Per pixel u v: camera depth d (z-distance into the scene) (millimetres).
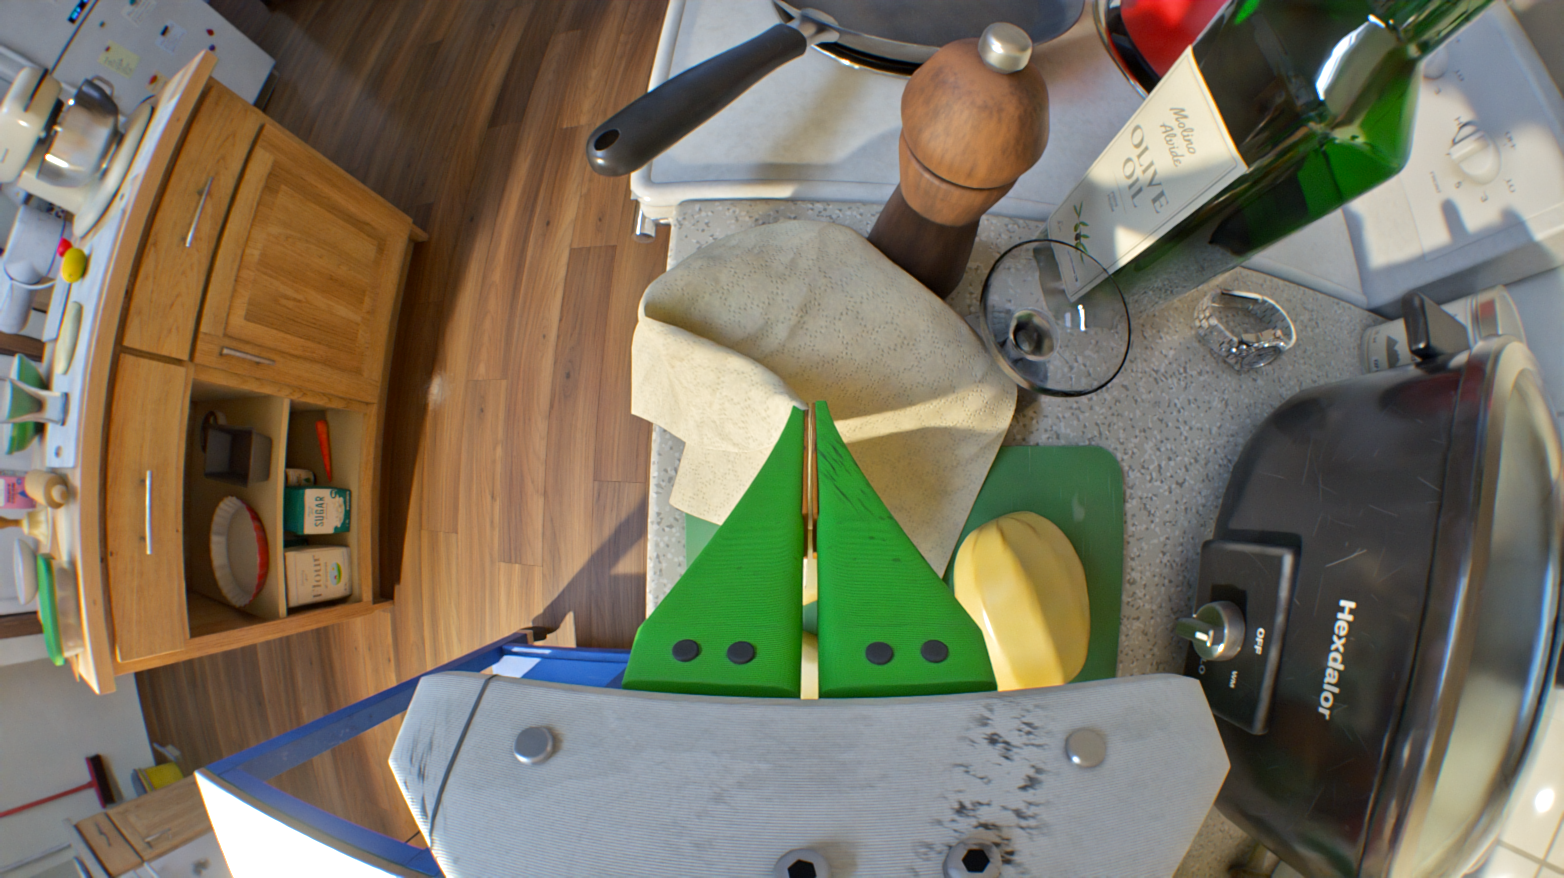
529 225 1241
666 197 279
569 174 1245
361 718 559
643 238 443
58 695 652
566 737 60
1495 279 134
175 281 473
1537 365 75
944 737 60
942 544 251
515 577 1197
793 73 282
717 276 196
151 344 446
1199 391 263
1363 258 258
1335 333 259
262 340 718
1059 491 253
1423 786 73
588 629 1185
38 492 255
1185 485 260
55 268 382
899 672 78
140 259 390
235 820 272
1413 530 107
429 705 63
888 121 278
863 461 256
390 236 1058
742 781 56
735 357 183
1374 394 150
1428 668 84
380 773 1187
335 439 1089
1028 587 205
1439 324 130
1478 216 122
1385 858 76
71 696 733
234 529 811
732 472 225
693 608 90
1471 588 76
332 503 1004
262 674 1219
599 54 1267
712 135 281
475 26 1304
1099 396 265
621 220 1231
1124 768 53
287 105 1347
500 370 1224
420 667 1196
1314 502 167
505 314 1231
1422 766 75
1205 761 51
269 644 1221
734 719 64
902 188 189
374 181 1281
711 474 234
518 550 1200
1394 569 112
